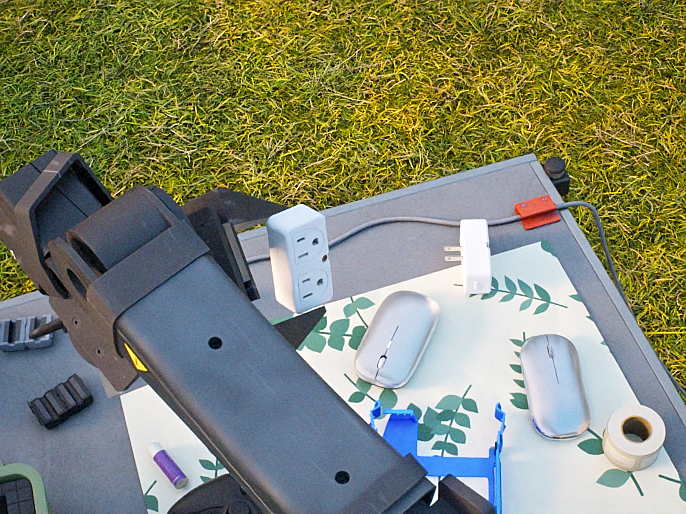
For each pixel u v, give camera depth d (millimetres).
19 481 847
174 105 2128
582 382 962
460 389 979
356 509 454
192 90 2154
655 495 900
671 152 1965
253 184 1979
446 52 2183
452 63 2151
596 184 1937
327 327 1031
